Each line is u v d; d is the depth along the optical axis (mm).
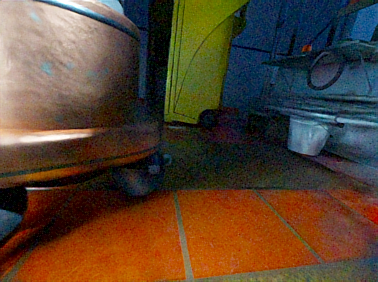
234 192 672
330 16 3187
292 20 3737
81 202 520
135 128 415
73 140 325
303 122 1247
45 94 298
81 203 516
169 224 476
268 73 2236
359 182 906
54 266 338
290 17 3711
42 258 350
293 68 1894
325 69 1532
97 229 433
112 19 338
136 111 488
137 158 433
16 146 275
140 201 556
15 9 255
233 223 508
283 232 496
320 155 1316
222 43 1610
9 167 277
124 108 417
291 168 988
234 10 1510
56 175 323
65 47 295
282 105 1956
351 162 1240
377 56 960
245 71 3874
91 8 304
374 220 601
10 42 263
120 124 413
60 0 273
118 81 383
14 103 286
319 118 1563
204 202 589
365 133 1217
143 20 3237
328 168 1059
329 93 1485
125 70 396
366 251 464
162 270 353
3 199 320
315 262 413
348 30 2214
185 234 451
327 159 1236
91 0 303
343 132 1359
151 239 422
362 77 1253
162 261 372
